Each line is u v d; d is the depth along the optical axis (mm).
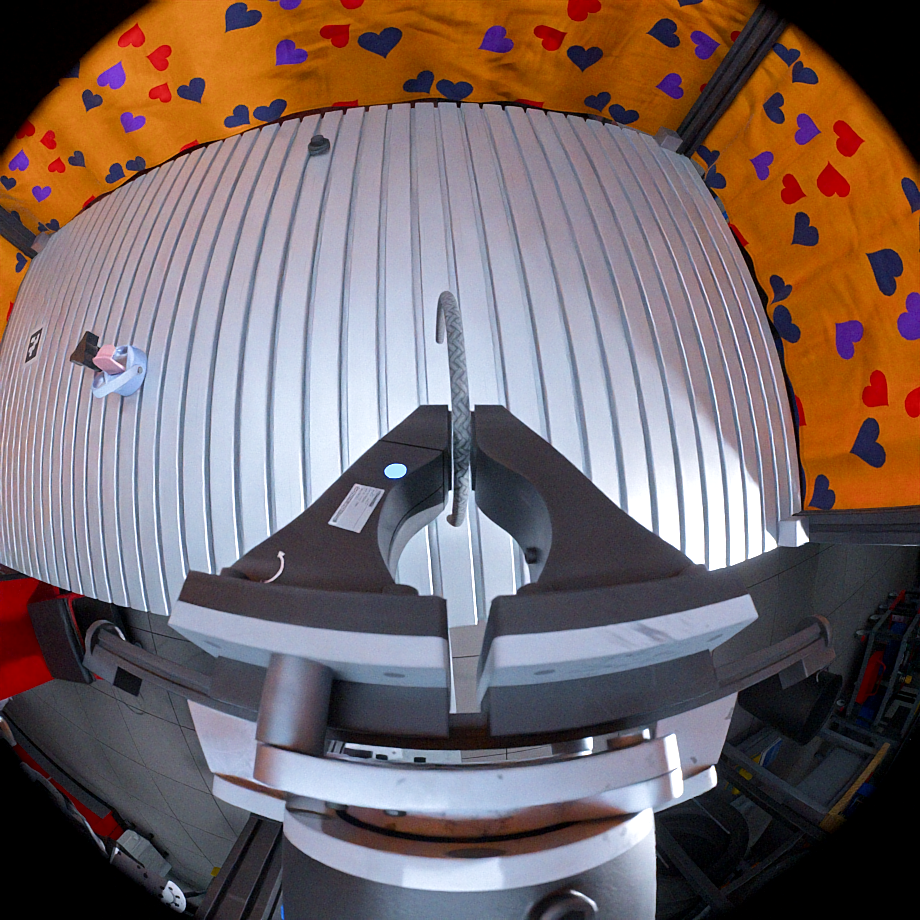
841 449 287
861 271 198
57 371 304
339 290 347
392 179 375
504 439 88
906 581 1229
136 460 309
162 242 343
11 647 343
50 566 264
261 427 322
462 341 97
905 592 979
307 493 329
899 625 898
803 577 1119
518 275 365
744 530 353
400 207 368
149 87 191
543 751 955
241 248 348
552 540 62
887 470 208
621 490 349
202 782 793
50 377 301
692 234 404
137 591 283
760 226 361
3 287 250
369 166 376
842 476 292
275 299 342
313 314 342
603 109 421
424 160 383
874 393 228
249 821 184
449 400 339
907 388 168
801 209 268
